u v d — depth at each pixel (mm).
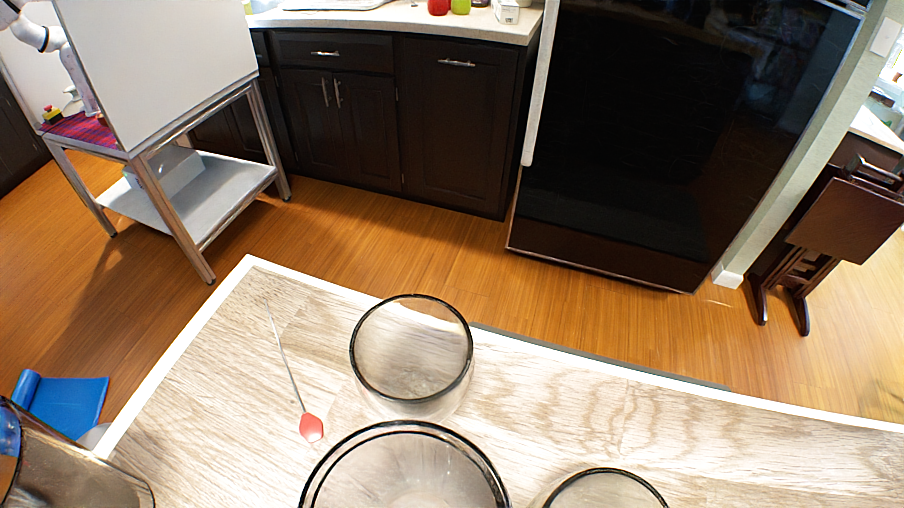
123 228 1730
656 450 257
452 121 1394
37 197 1949
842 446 234
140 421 259
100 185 2022
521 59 1158
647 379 304
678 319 1397
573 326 1385
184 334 326
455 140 1450
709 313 1413
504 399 294
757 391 1148
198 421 266
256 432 266
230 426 267
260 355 315
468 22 1150
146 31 888
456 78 1265
